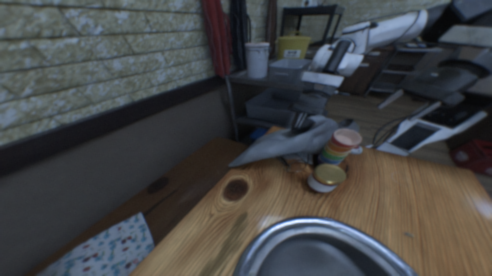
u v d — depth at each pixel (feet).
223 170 2.736
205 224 1.231
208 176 2.632
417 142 2.186
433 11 1.480
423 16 1.510
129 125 1.978
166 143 2.614
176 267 1.014
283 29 4.027
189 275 0.981
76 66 1.377
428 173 1.609
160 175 2.822
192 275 0.980
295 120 2.720
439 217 1.246
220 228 1.205
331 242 1.288
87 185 1.871
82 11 1.274
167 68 2.082
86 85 1.499
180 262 1.035
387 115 6.820
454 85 0.962
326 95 1.445
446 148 4.994
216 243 1.122
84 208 1.958
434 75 1.031
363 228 1.189
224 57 2.650
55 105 1.371
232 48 2.812
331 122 1.575
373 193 1.431
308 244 1.383
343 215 1.271
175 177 2.626
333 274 1.230
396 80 8.410
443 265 1.001
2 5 1.003
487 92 1.529
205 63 2.570
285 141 1.397
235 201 1.387
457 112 1.863
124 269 1.615
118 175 2.146
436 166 1.685
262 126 3.249
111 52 1.530
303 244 1.385
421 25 1.546
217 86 2.978
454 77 0.966
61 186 1.661
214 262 1.032
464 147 4.401
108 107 1.707
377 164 1.722
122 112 1.790
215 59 2.475
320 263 1.287
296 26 5.091
